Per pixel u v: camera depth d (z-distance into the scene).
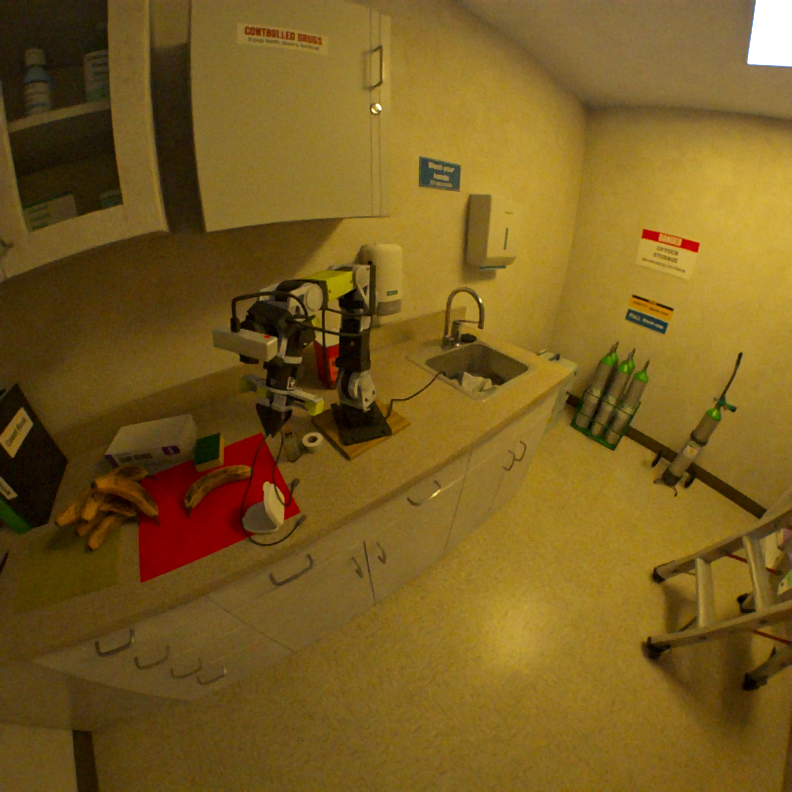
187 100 0.442
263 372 0.924
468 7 0.612
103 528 0.406
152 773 0.355
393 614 1.059
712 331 1.257
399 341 1.237
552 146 1.283
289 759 0.534
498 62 0.832
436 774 0.512
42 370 0.491
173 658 0.452
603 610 0.963
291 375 0.462
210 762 0.461
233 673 0.655
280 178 0.499
